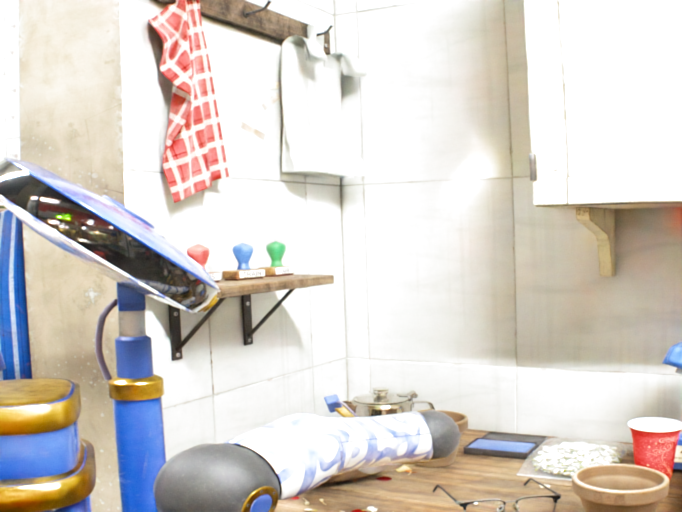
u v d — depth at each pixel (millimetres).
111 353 1174
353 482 1233
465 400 1563
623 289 1409
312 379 1566
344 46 1640
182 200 1246
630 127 1115
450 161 1548
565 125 1158
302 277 1293
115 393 846
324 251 1608
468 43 1515
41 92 1214
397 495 1164
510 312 1510
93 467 688
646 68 1098
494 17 1487
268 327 1442
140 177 1167
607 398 1432
